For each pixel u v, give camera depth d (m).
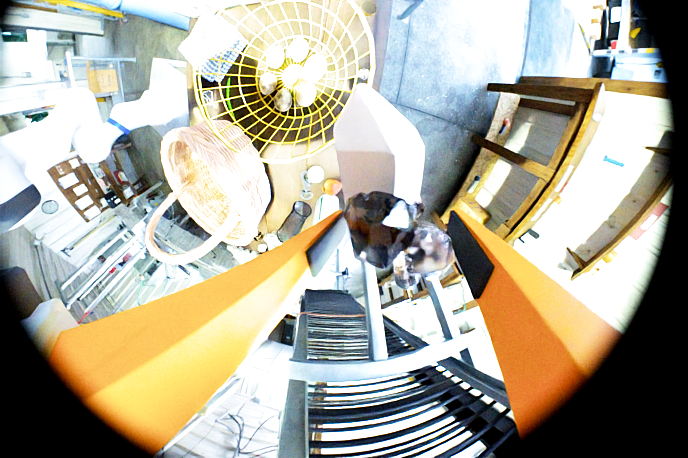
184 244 1.100
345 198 0.057
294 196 0.466
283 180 0.442
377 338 0.155
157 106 0.336
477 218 0.841
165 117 0.389
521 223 0.400
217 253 1.208
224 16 0.240
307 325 0.331
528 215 0.367
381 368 0.093
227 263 1.146
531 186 0.521
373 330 0.174
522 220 0.400
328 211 0.374
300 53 0.256
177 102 0.393
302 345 0.218
